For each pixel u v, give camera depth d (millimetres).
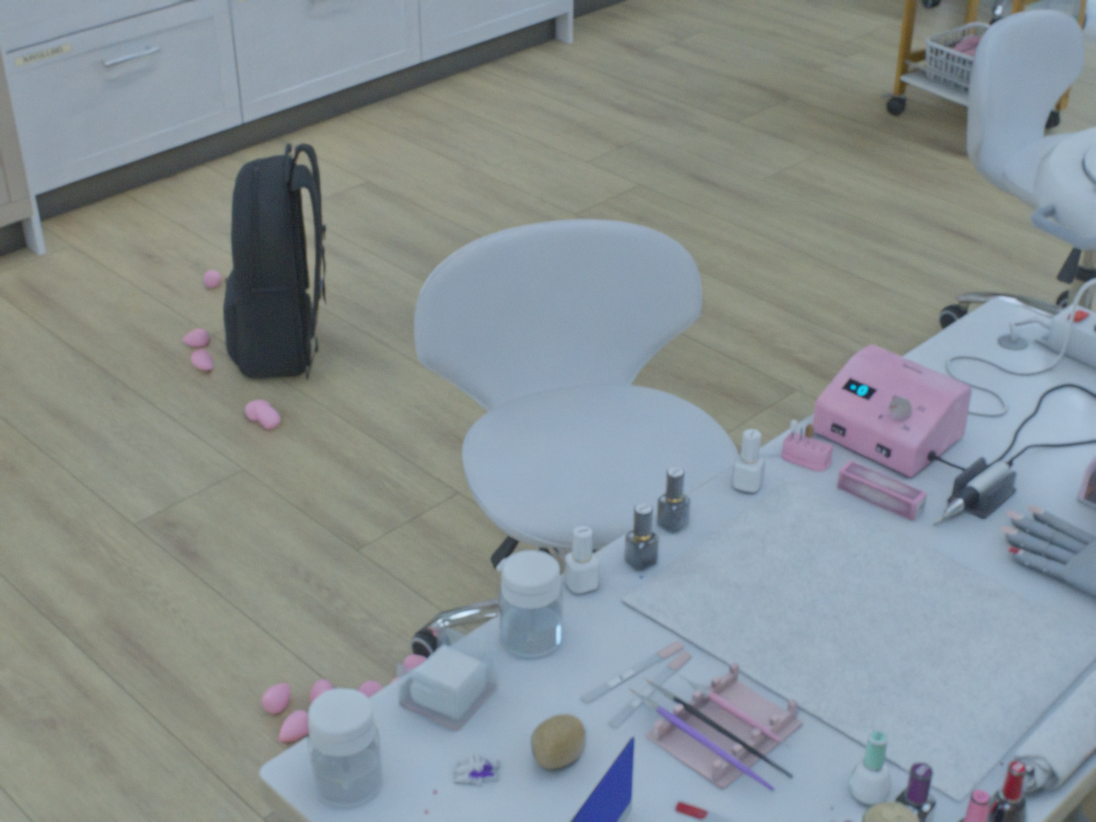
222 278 3663
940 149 4273
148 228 3877
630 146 4286
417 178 4116
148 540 2842
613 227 2403
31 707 2485
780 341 3426
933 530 1640
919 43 4951
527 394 2458
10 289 3620
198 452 3073
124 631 2636
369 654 2590
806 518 1649
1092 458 1645
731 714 1393
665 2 5268
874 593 1548
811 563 1587
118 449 3082
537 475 2245
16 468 3028
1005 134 3124
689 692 1439
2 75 3498
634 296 2444
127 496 2953
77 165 3846
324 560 2795
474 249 2347
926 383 1740
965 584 1559
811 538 1621
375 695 1436
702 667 1467
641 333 2475
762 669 1459
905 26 4310
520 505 2188
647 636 1503
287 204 3085
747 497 1688
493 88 4633
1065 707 1371
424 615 2672
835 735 1393
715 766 1332
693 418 2369
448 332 2361
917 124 4415
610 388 2453
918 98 4574
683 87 4640
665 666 1468
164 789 2342
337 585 2737
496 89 4626
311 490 2969
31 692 2514
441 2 4488
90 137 3844
